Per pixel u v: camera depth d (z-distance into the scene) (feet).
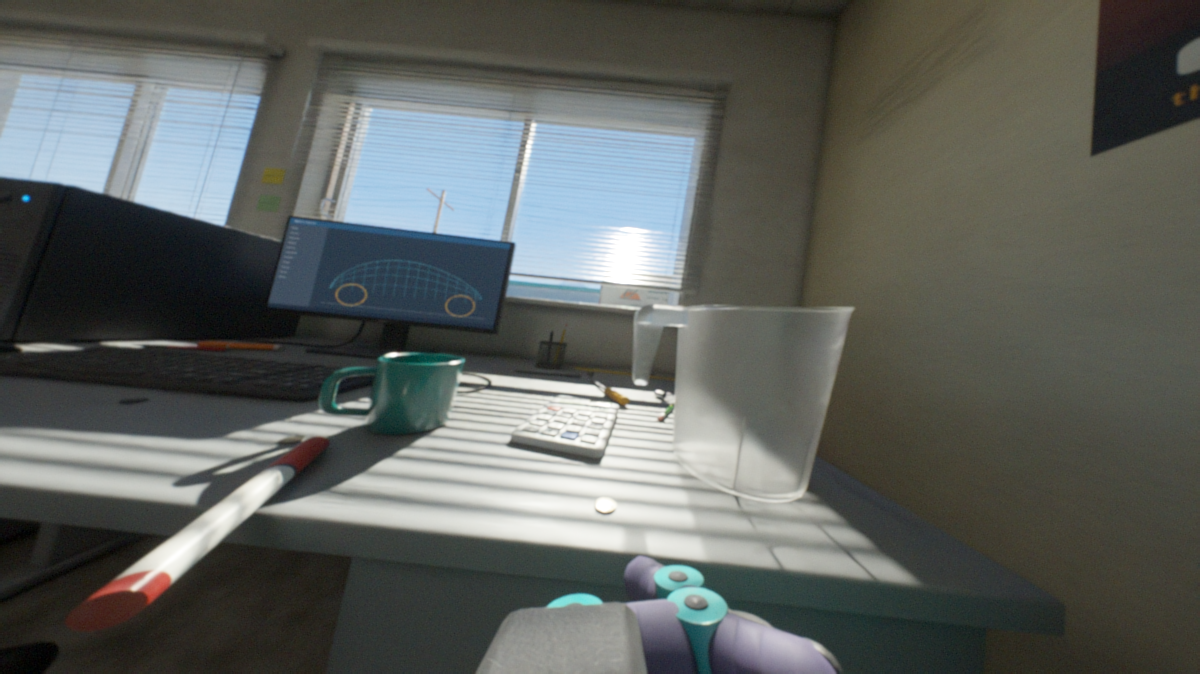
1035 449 1.266
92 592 1.824
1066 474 1.174
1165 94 1.102
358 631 0.526
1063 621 0.460
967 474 1.472
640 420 1.208
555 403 1.194
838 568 0.488
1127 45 1.211
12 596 1.757
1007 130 1.556
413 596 0.530
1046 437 1.242
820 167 3.042
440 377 0.882
